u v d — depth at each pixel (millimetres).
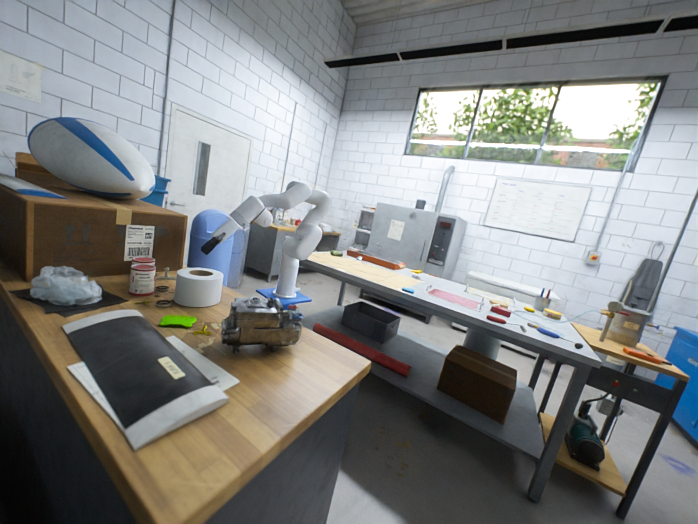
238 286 3826
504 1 4066
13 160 2248
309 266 2249
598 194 3593
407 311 4341
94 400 500
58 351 603
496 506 1415
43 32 2206
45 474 633
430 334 3581
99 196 1268
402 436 1748
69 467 532
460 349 2121
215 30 3261
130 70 2712
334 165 5745
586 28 2431
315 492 770
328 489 861
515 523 1348
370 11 4935
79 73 2430
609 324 1621
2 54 2072
